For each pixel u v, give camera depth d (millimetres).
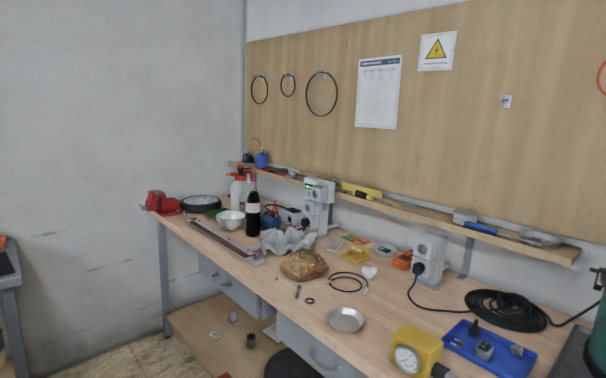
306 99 1850
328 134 1803
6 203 1623
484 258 1301
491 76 1191
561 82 1049
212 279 1473
